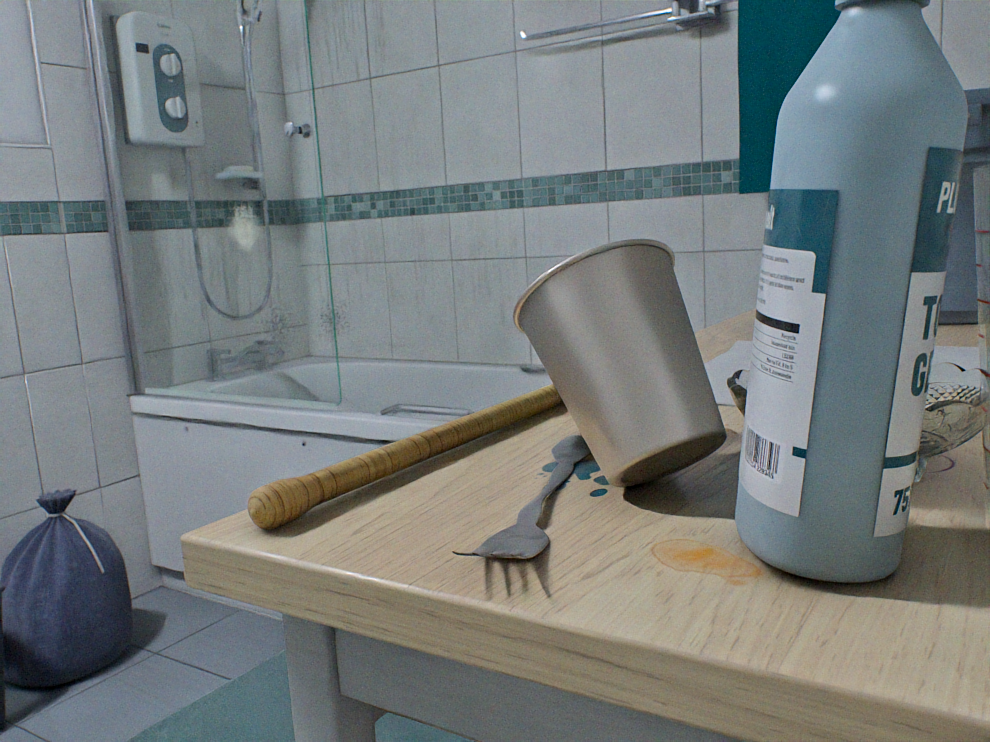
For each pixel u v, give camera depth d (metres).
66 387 2.158
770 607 0.291
